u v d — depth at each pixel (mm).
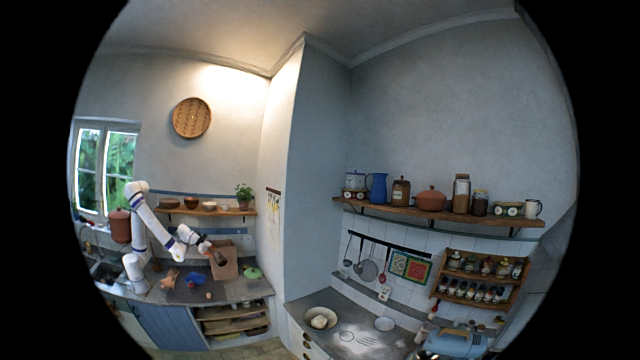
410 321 597
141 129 761
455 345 192
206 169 1233
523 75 263
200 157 1193
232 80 1344
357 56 1256
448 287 552
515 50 248
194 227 1114
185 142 1089
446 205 697
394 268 836
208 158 1245
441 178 740
